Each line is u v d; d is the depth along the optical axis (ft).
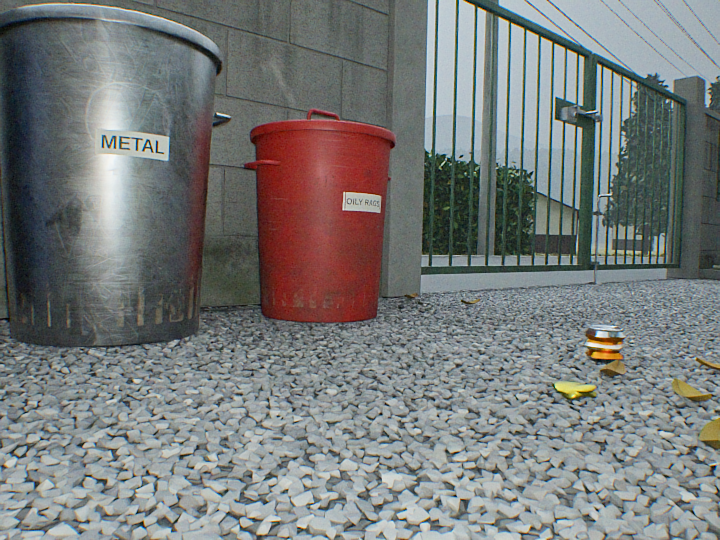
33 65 2.884
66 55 2.863
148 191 3.101
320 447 1.723
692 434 1.838
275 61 5.301
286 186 4.174
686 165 12.070
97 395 2.183
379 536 1.199
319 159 4.100
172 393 2.187
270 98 5.290
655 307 5.977
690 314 5.355
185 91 3.223
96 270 3.006
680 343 3.754
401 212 6.329
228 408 2.083
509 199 41.870
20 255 3.042
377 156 4.313
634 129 152.847
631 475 1.501
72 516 1.221
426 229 35.598
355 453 1.649
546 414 2.105
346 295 4.262
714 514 1.266
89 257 2.989
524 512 1.280
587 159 9.316
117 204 3.012
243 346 3.216
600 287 8.777
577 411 2.154
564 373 2.747
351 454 1.638
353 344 3.375
